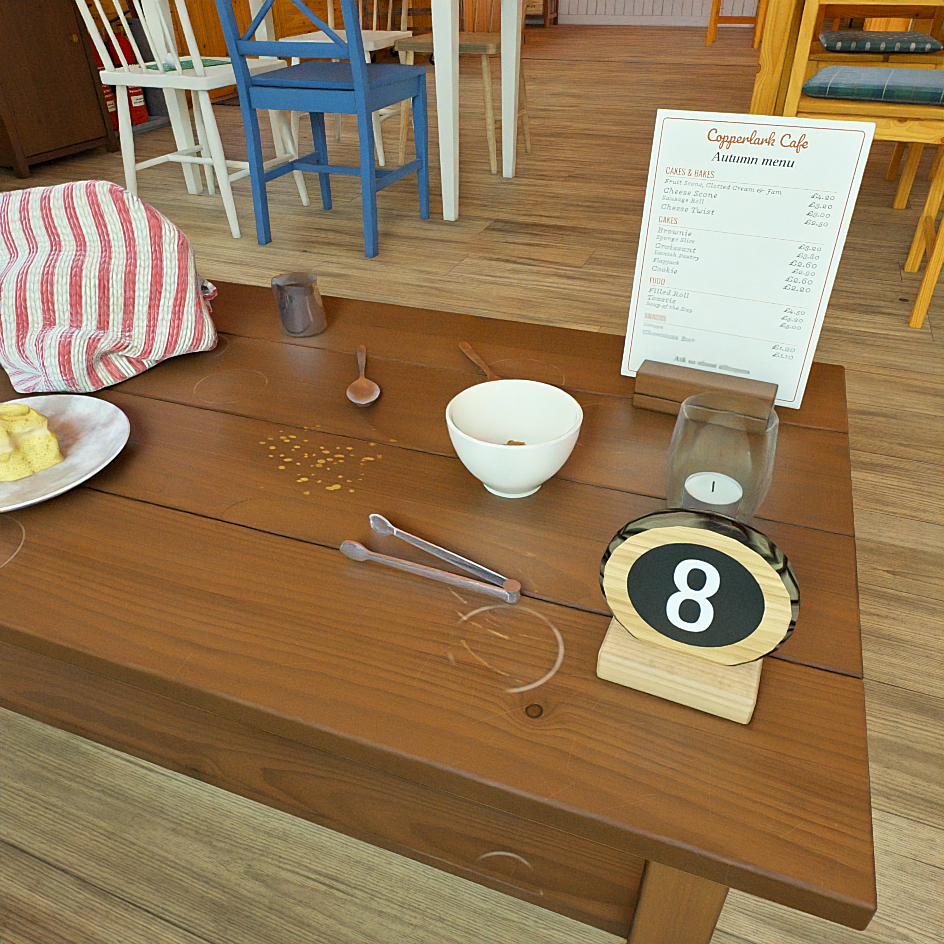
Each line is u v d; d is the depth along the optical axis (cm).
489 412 56.9
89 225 67.3
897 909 71.9
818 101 169.7
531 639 43.2
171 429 62.7
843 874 32.1
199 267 219.5
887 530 117.8
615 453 58.8
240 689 40.6
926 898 72.7
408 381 69.0
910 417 145.4
